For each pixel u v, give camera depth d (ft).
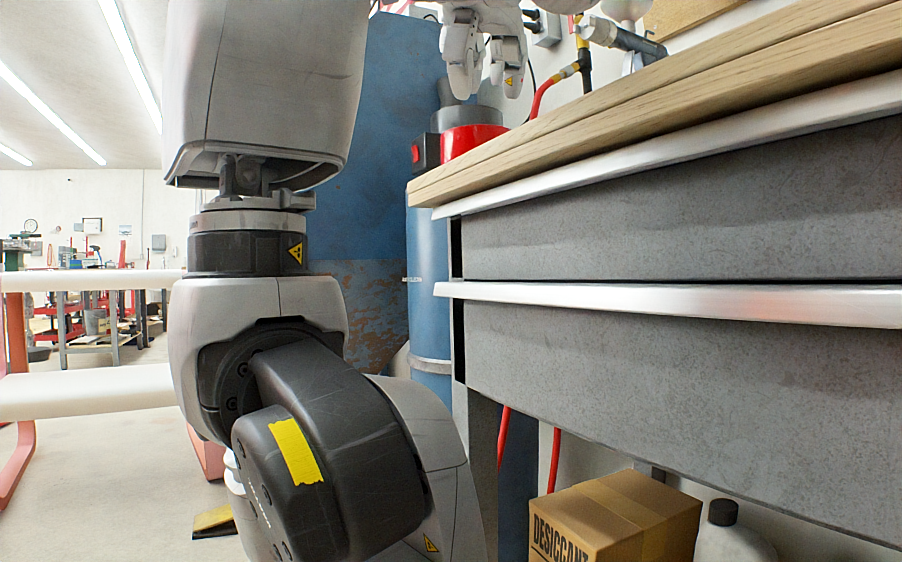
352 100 0.940
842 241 0.681
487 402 2.068
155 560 3.137
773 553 1.488
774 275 0.810
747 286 0.819
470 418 2.025
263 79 0.796
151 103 16.220
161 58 13.177
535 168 1.402
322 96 0.885
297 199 0.972
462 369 2.059
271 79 0.805
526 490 2.959
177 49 0.813
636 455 1.139
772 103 0.724
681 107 0.835
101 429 6.156
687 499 1.977
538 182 1.384
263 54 0.771
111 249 26.262
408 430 0.698
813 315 0.660
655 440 1.083
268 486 0.565
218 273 0.871
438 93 4.041
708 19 2.347
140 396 4.223
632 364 1.165
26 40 10.182
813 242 0.733
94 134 19.389
